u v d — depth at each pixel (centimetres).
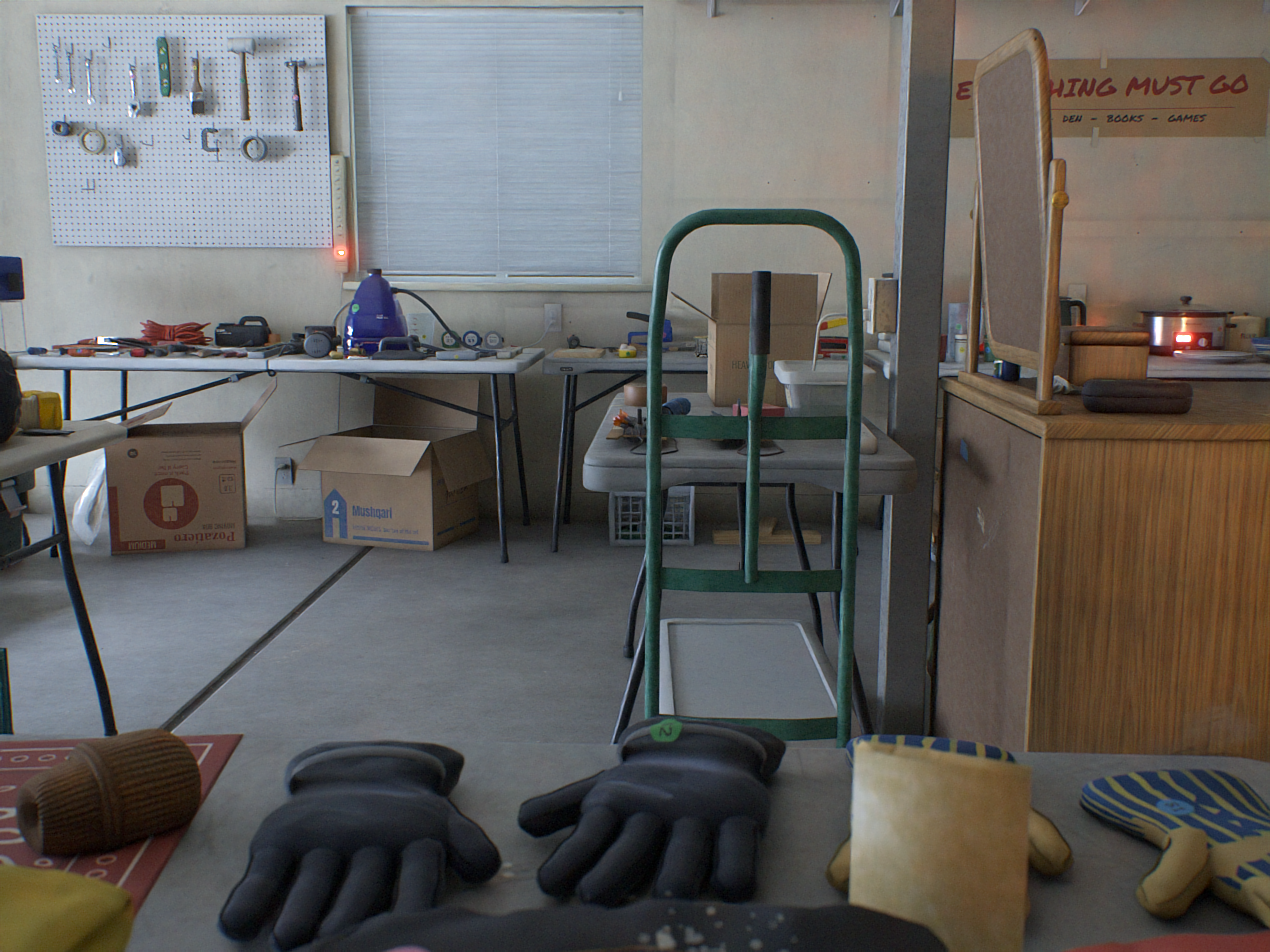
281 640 374.1
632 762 83.7
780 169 524.0
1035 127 206.9
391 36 525.5
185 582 441.1
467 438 510.1
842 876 70.7
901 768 56.2
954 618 261.1
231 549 491.8
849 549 215.4
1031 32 206.2
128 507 479.8
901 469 230.2
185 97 525.7
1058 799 84.7
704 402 325.1
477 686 334.2
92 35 523.1
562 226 535.5
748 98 520.0
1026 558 207.5
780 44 516.1
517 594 426.9
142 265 540.0
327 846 70.9
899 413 269.3
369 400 545.8
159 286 541.2
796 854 76.5
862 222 526.3
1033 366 221.3
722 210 203.4
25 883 49.5
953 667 261.6
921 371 267.8
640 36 521.9
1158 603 200.8
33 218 538.5
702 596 425.5
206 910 69.7
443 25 524.1
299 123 520.6
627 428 247.5
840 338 509.1
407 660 355.8
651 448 213.9
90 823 75.3
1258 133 514.6
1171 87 513.1
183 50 522.7
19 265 491.0
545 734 300.4
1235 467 196.9
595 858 72.1
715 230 529.0
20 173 535.6
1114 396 207.4
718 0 514.3
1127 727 204.2
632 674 243.0
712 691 284.6
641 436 244.9
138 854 76.2
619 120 527.8
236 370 461.4
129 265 540.2
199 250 538.1
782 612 406.5
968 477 249.7
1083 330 247.2
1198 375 451.6
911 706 279.6
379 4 519.3
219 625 389.3
